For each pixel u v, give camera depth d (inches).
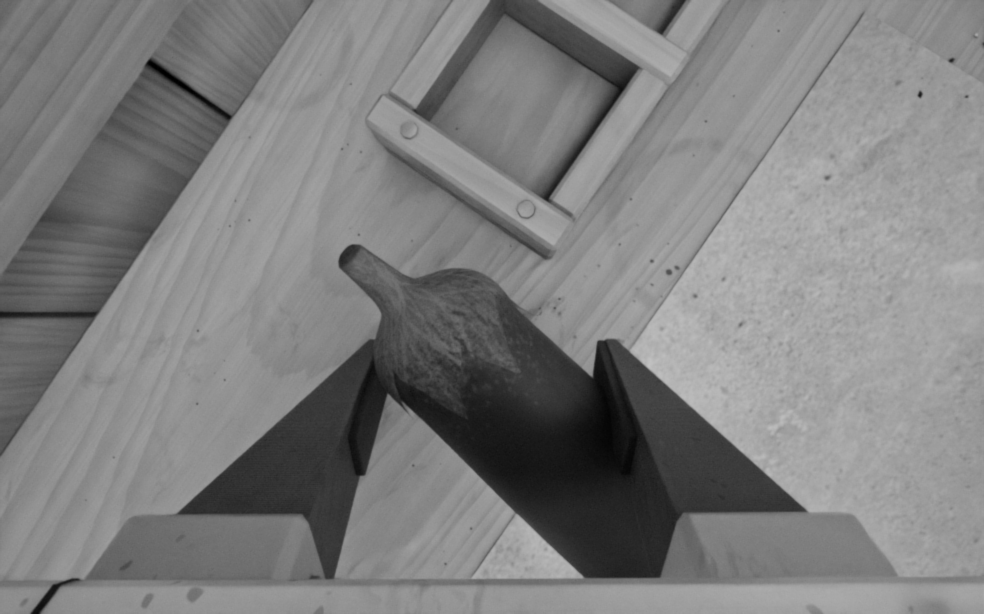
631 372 4.25
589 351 9.50
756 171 9.39
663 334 9.40
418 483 9.60
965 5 9.33
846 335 9.23
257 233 9.90
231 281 9.90
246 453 3.37
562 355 4.25
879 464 9.14
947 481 9.07
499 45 9.27
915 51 9.31
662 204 9.51
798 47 9.46
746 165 9.45
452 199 9.72
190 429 9.86
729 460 3.31
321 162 9.87
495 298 3.93
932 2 9.36
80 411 9.98
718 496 3.04
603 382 4.49
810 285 9.29
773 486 3.11
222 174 9.97
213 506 2.97
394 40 9.86
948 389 9.11
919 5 9.37
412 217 9.75
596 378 4.79
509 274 9.62
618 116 8.10
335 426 3.62
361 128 9.85
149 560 2.55
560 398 3.94
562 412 3.93
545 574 9.39
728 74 9.52
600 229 9.56
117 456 9.92
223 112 11.73
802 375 9.25
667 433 3.55
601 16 8.08
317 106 9.91
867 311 9.22
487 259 9.65
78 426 9.97
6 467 10.03
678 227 9.48
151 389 9.92
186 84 9.79
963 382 9.10
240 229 9.92
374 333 9.72
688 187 9.49
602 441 4.08
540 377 3.88
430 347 3.56
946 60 9.32
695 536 2.68
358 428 3.76
